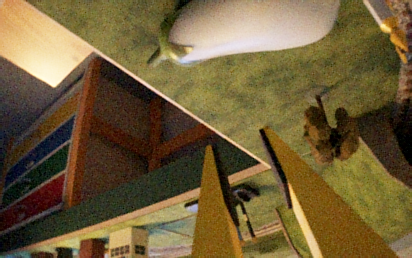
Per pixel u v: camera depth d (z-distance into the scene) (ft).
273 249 3.278
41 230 3.396
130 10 0.912
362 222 0.263
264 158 1.761
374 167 1.450
